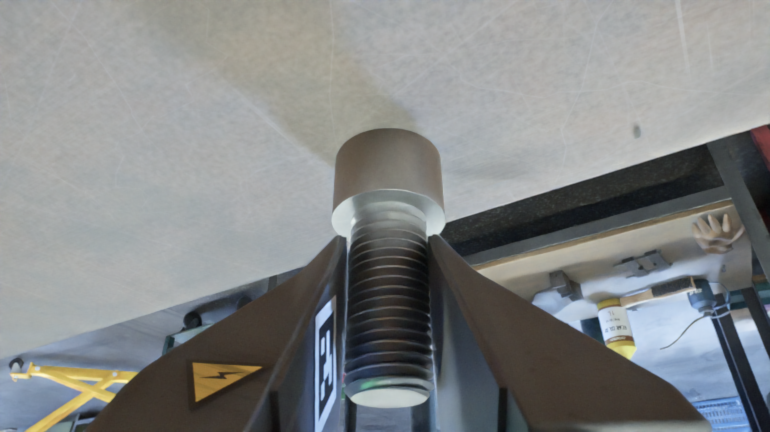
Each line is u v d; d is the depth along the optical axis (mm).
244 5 105
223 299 2317
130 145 140
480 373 74
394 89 124
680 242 1430
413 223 129
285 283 97
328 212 168
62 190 158
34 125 134
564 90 124
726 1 104
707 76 121
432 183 131
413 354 108
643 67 118
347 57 116
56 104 127
